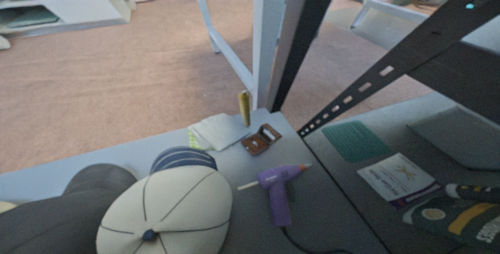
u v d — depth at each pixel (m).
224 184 0.259
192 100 0.739
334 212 0.272
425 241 0.298
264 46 0.281
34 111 0.723
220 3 1.668
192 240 0.171
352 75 0.825
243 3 1.646
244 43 1.084
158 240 0.168
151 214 0.168
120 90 0.801
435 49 0.121
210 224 0.181
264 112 0.422
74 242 0.182
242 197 0.291
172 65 0.934
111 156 0.352
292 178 0.286
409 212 0.317
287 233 0.242
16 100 0.775
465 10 0.100
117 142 0.604
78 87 0.826
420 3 1.492
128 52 1.050
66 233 0.181
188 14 1.482
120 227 0.163
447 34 0.112
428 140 0.429
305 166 0.306
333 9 1.456
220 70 0.887
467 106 0.119
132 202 0.178
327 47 1.017
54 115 0.703
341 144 0.430
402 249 0.292
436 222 0.268
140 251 0.160
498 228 0.218
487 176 0.369
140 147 0.365
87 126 0.658
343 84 0.781
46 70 0.939
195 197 0.186
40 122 0.679
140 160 0.344
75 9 1.156
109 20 1.327
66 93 0.798
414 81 0.780
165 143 0.370
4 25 1.209
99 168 0.305
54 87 0.832
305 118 0.652
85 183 0.289
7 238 0.162
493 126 0.301
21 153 0.585
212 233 0.181
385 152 0.411
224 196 0.215
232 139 0.356
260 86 0.415
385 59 0.156
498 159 0.322
